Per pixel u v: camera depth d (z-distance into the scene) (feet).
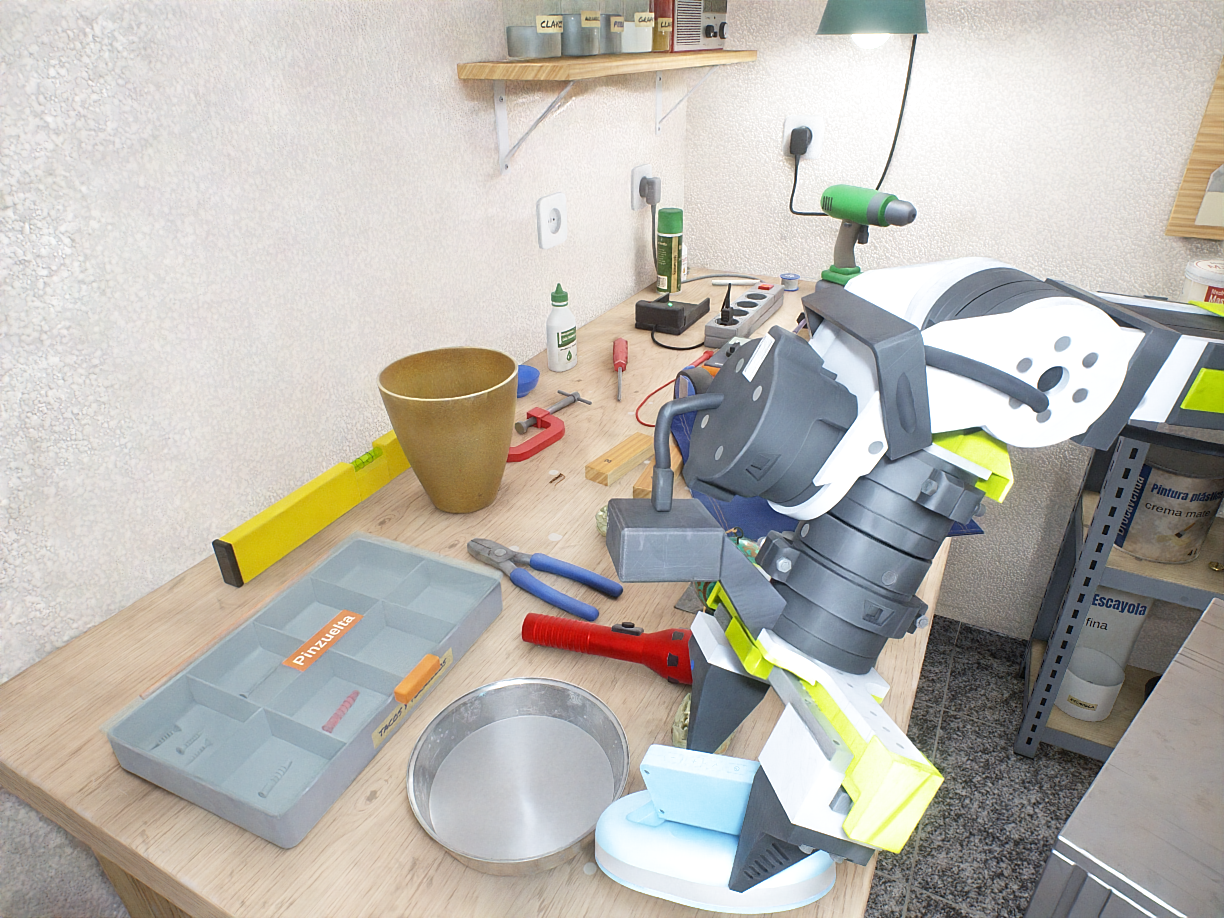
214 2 2.279
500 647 2.205
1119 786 1.927
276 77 2.513
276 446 2.837
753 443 0.921
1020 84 4.457
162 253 2.302
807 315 1.084
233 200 2.471
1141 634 5.551
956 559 5.962
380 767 1.848
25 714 2.007
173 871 1.626
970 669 6.049
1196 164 4.174
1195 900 1.674
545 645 2.170
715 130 5.371
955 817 4.917
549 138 3.979
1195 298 3.909
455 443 2.570
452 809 1.701
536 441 3.228
